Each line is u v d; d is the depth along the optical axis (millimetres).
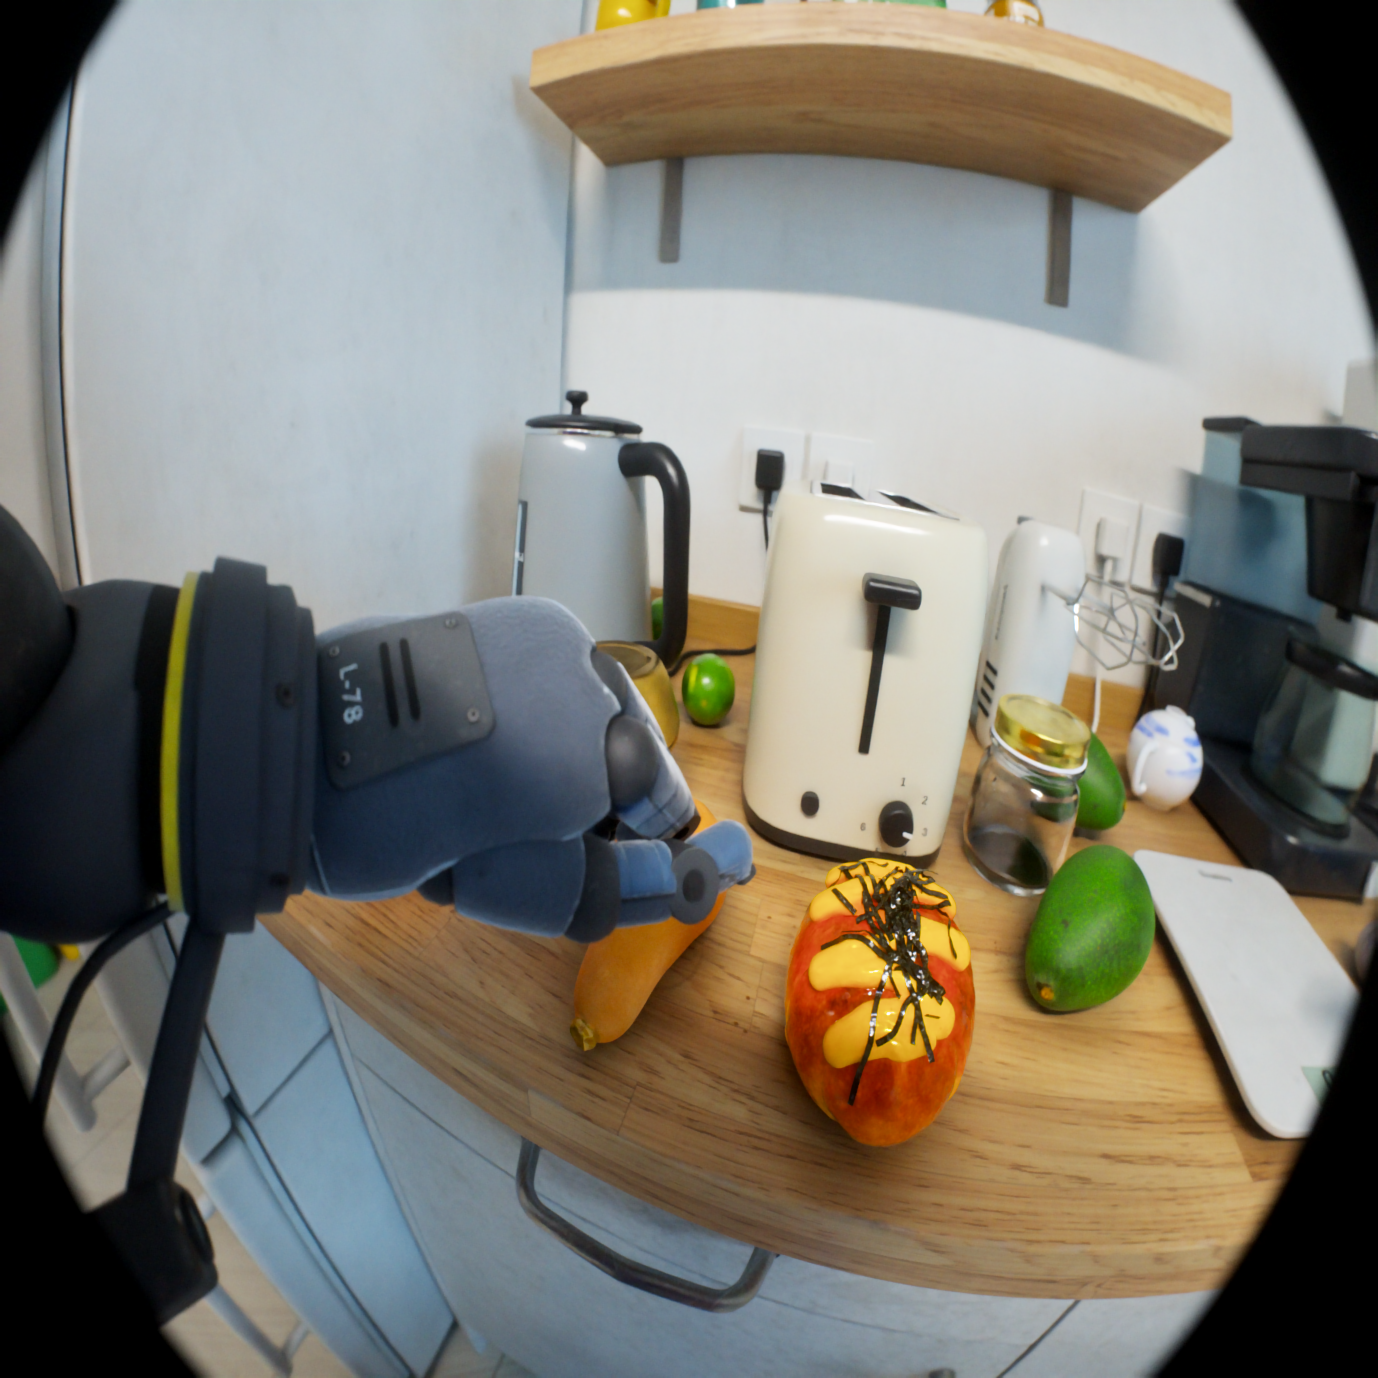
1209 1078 164
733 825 152
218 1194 257
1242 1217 104
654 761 130
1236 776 338
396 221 377
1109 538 496
